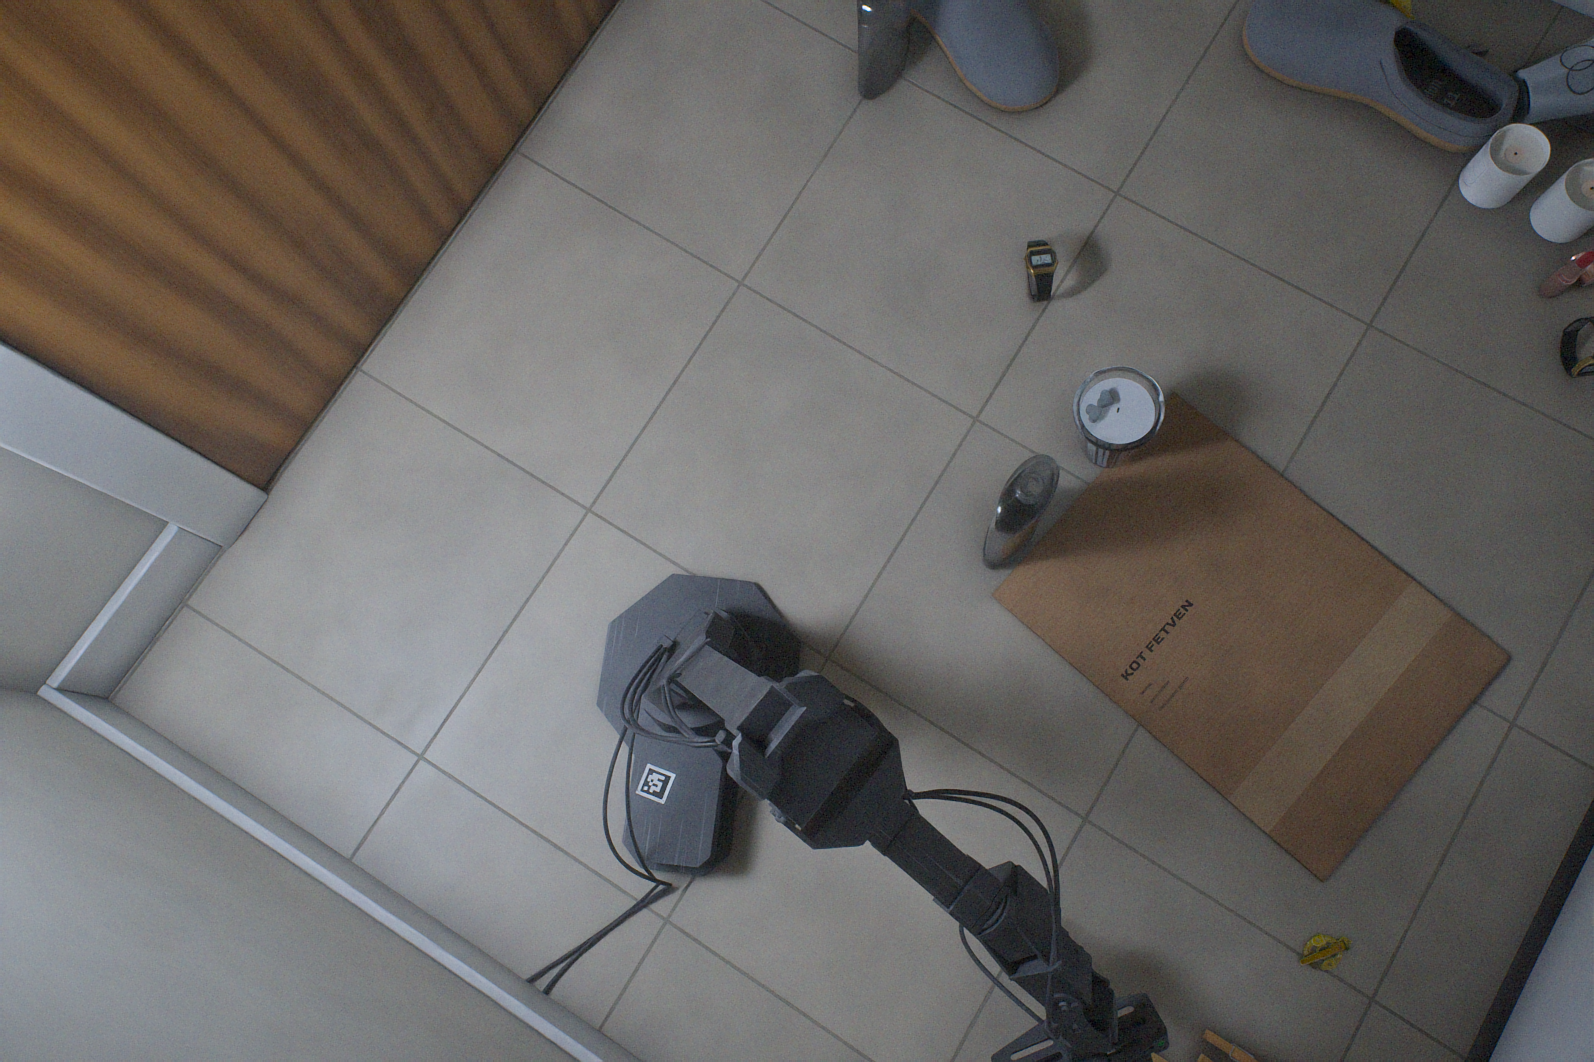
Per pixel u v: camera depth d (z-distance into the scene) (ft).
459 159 4.601
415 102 4.216
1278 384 4.580
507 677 4.449
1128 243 4.717
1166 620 4.398
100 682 4.392
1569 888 4.179
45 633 4.083
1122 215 4.742
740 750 3.000
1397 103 4.670
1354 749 4.285
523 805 4.352
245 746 4.430
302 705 4.454
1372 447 4.519
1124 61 4.876
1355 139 4.772
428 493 4.604
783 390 4.642
